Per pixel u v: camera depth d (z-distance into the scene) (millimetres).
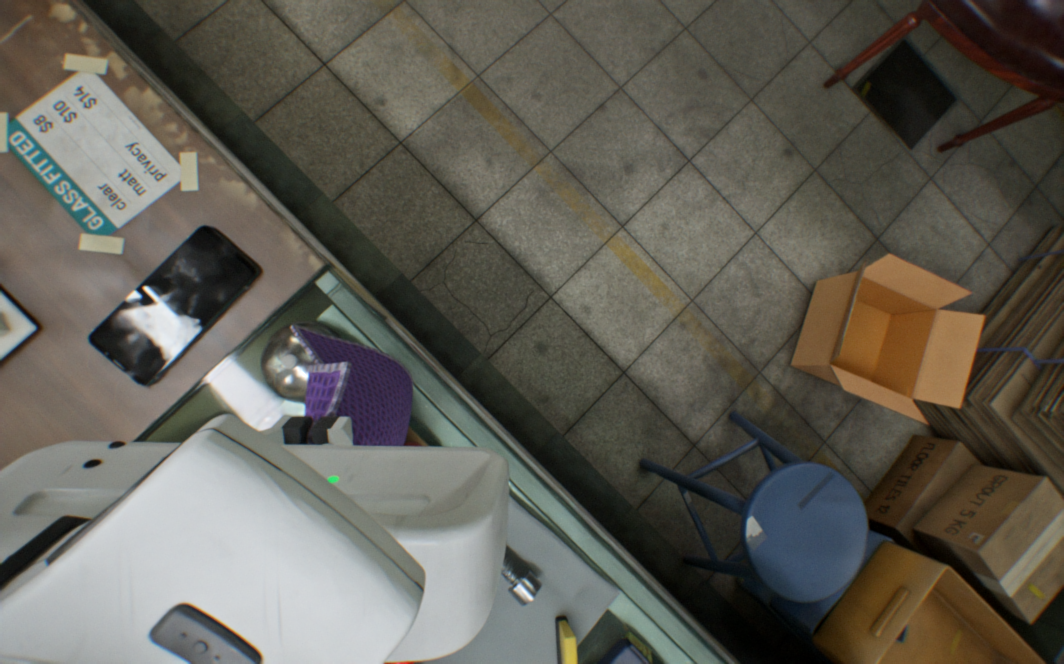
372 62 1504
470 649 558
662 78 1634
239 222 552
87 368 522
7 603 99
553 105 1576
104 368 524
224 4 1453
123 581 102
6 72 527
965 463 1525
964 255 1757
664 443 1559
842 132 1717
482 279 1511
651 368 1568
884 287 1518
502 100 1553
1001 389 1440
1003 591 1302
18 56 530
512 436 1378
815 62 1719
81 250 528
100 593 101
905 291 1501
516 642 566
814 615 1256
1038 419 1381
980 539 1315
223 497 106
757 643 1562
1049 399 1357
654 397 1563
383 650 116
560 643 557
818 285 1641
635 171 1600
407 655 178
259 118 1448
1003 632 1156
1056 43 1250
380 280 1469
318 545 111
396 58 1515
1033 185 1819
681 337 1588
